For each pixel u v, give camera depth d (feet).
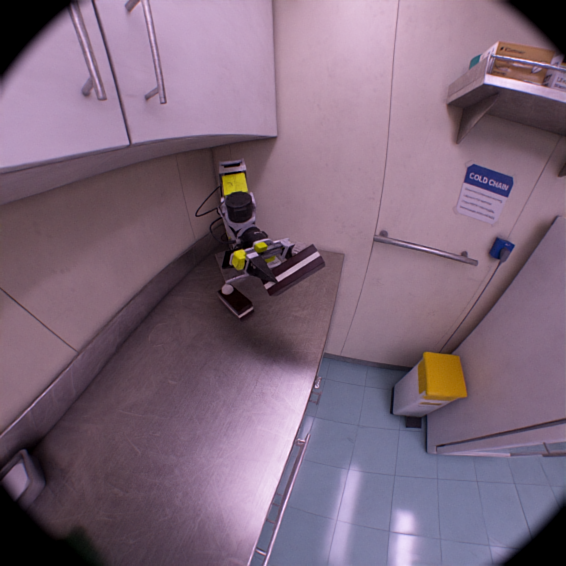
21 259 0.564
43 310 0.716
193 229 2.332
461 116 1.030
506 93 0.545
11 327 0.525
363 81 1.184
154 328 1.619
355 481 2.149
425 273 2.315
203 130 0.894
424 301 2.589
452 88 0.867
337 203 2.205
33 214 0.586
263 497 0.635
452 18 0.562
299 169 2.075
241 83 0.992
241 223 1.259
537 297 1.172
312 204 2.320
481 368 1.866
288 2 0.797
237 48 0.780
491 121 0.920
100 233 1.112
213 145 1.872
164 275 1.941
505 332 1.583
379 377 3.891
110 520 0.398
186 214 2.136
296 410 1.097
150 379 1.188
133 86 0.412
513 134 0.880
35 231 0.618
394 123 1.370
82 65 0.241
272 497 0.638
